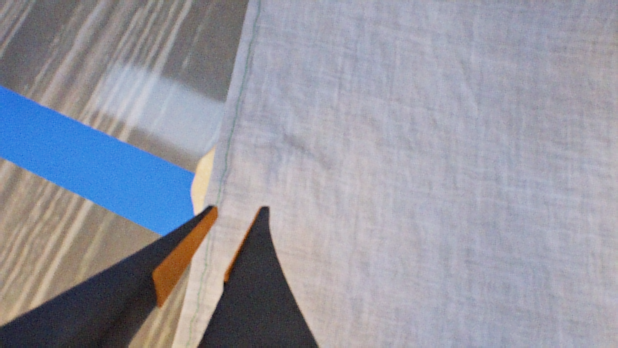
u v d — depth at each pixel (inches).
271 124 7.10
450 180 6.98
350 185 7.01
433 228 6.82
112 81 7.77
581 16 7.08
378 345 6.45
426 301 6.43
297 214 6.60
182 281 6.88
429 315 6.37
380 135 7.22
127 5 8.13
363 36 7.66
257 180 6.71
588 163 6.93
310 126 7.23
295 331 2.69
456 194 6.92
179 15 8.02
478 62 7.43
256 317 2.84
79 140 7.53
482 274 6.47
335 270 6.67
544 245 6.65
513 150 7.04
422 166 7.06
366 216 6.91
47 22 8.14
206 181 6.86
